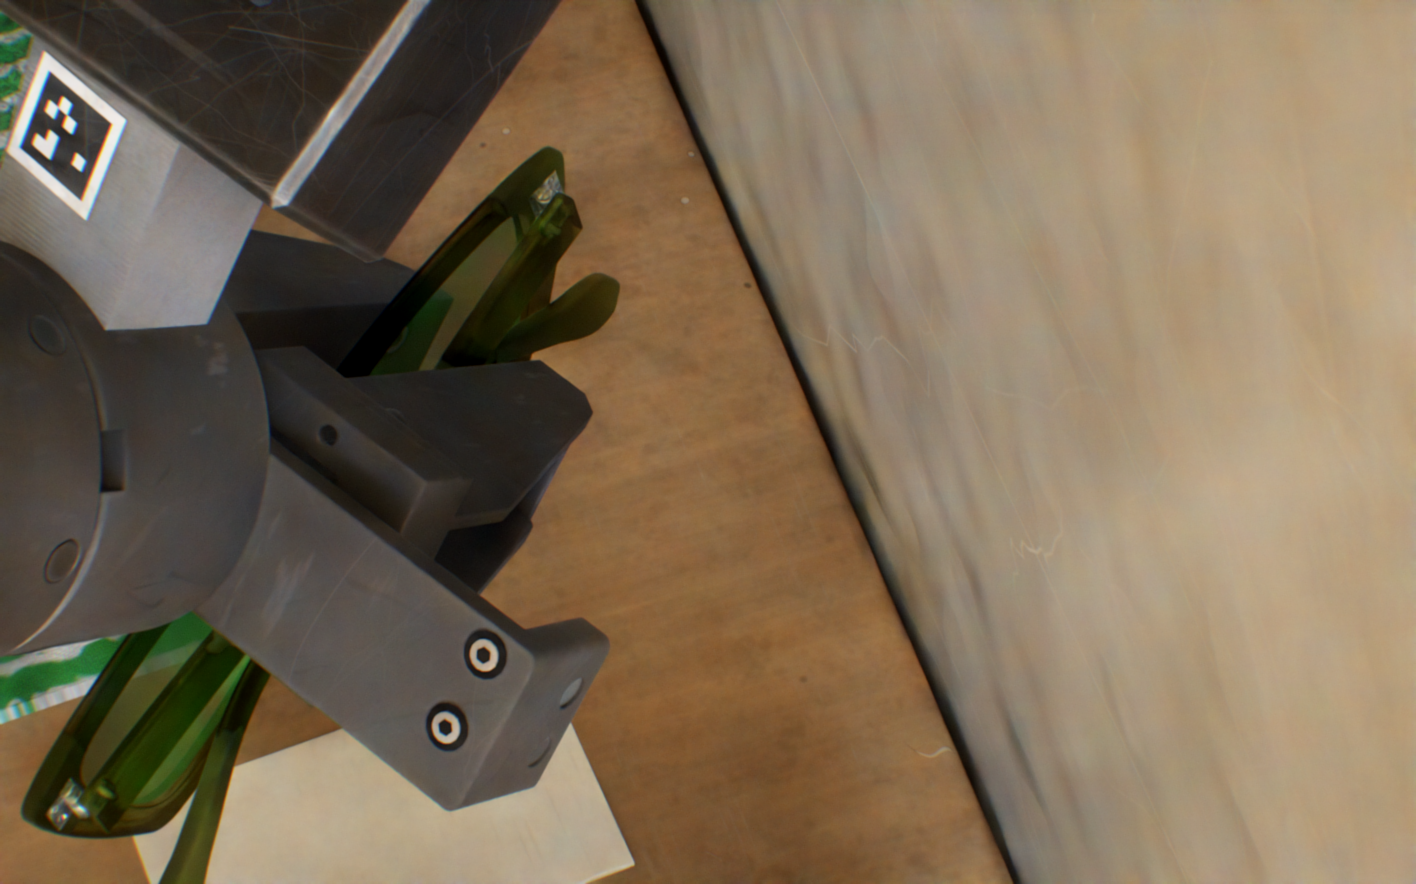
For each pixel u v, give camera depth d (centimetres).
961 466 57.3
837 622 64.3
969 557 58.6
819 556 65.2
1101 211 45.1
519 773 48.2
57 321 45.0
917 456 60.4
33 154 45.8
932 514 60.5
